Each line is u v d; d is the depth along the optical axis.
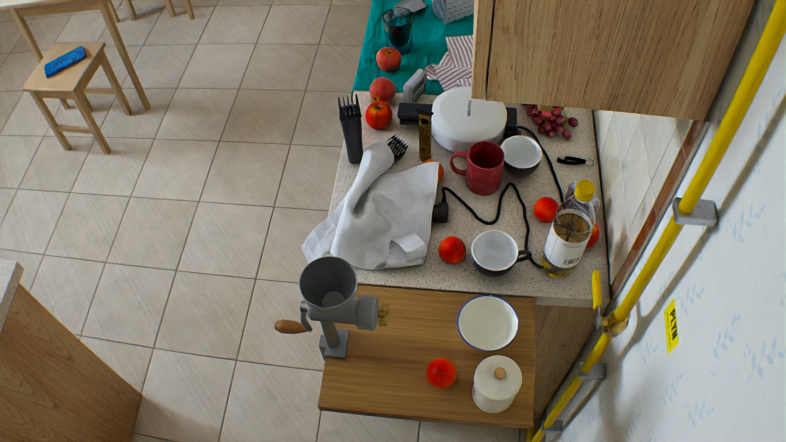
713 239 0.764
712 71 0.715
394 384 1.174
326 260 1.039
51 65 2.450
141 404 2.074
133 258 2.423
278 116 2.814
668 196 0.940
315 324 2.231
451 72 1.607
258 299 2.297
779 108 0.586
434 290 1.291
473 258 1.247
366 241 1.329
